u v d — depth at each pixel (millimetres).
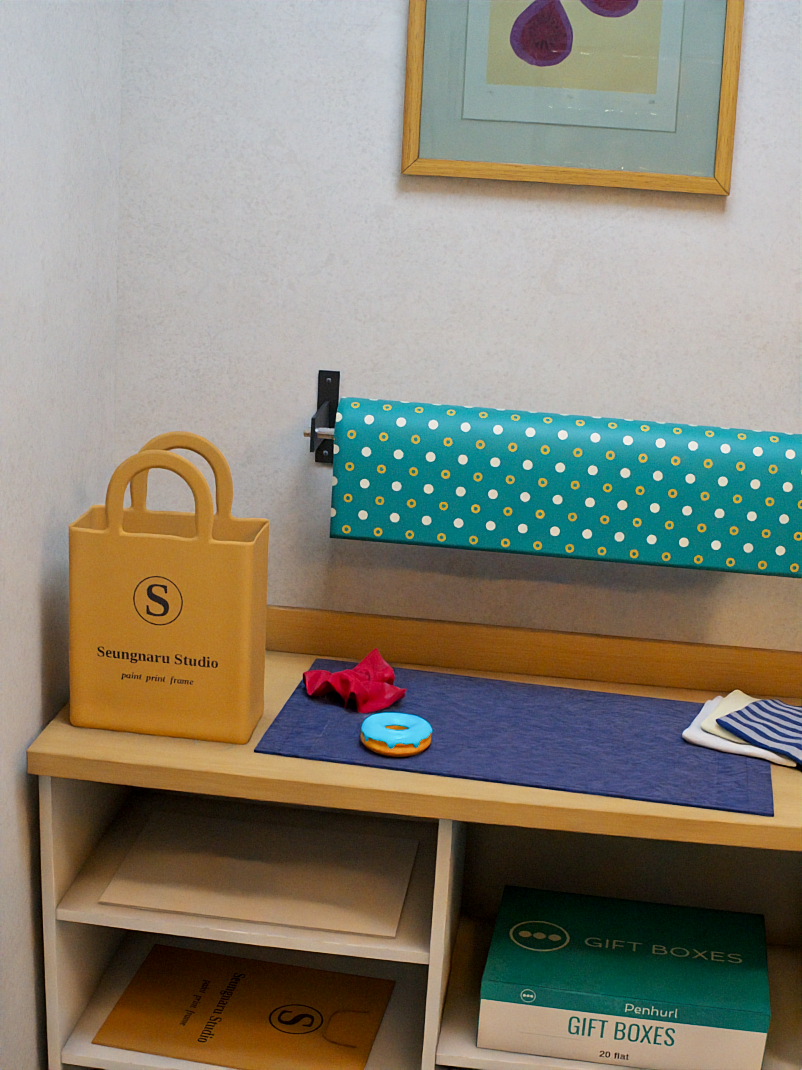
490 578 2468
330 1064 2306
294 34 2280
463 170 2282
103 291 2346
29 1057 2269
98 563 2120
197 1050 2318
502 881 2576
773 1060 2229
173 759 2107
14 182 1930
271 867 2376
